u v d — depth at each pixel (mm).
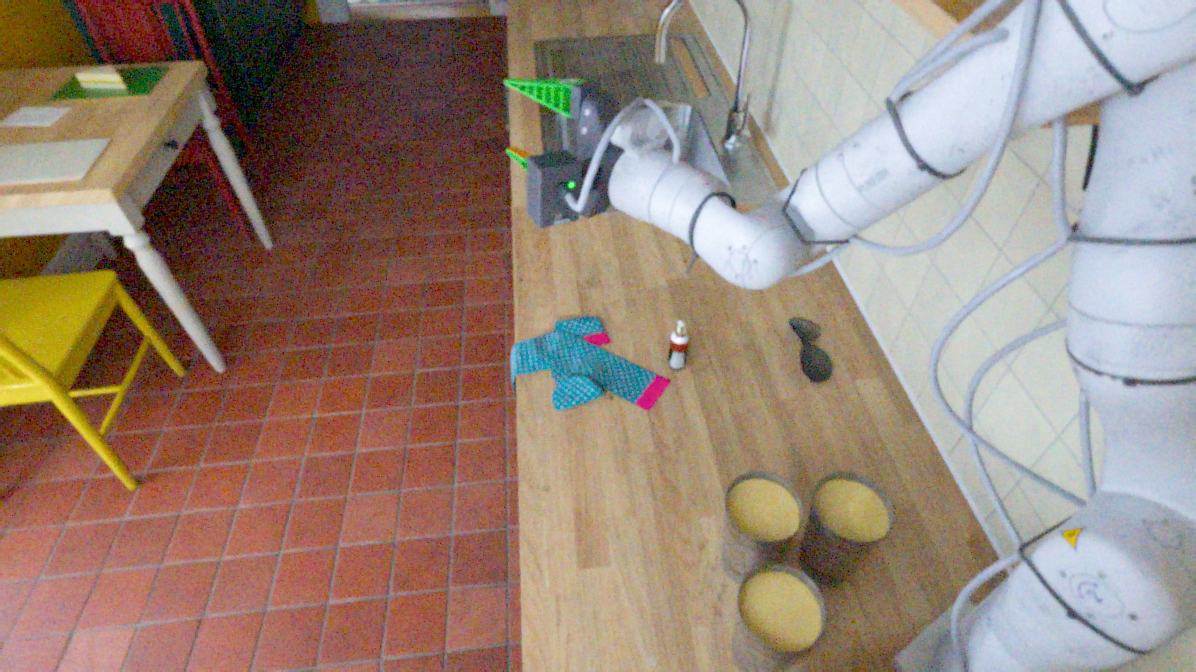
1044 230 715
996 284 480
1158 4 327
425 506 1893
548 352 1077
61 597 1721
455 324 2410
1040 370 738
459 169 3143
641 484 908
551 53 1909
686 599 797
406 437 2062
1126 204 411
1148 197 402
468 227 2825
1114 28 342
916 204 954
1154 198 400
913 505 883
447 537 1826
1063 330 700
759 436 962
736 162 1479
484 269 2625
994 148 390
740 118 1476
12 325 1779
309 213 2900
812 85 1277
